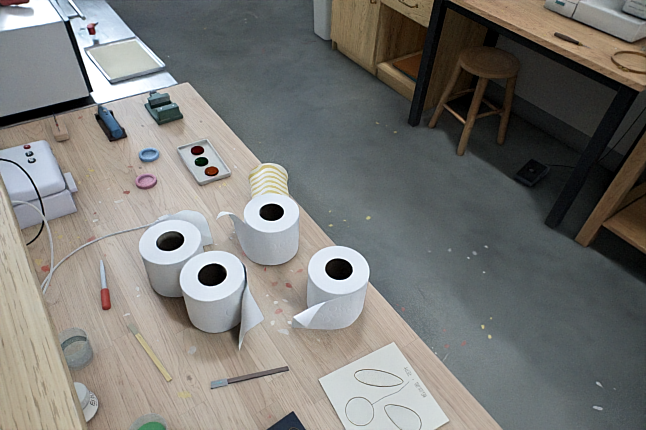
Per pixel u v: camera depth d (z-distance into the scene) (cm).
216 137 122.4
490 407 158.0
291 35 345.6
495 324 180.7
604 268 203.2
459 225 217.0
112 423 71.4
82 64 124.1
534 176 238.2
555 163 253.2
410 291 189.4
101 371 76.9
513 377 165.9
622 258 207.8
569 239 214.2
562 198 207.1
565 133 263.8
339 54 328.8
